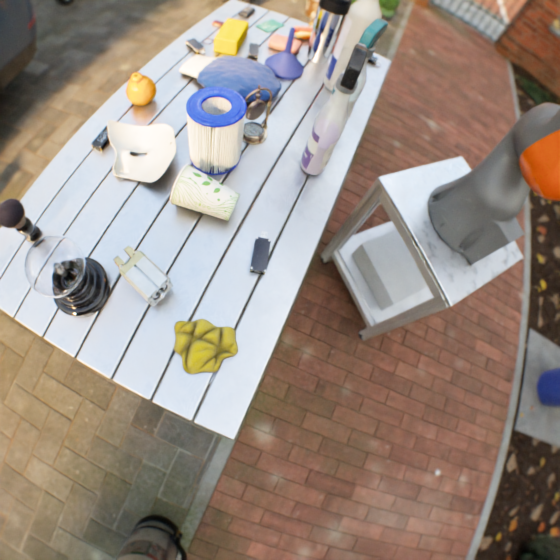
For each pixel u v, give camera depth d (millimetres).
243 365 510
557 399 1283
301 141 674
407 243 849
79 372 1079
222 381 496
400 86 1958
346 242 1212
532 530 1179
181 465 1054
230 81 640
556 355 1523
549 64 2511
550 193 511
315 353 1275
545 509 1226
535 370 1458
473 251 797
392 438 1221
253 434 1137
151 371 480
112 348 478
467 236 788
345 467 1155
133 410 1081
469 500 1185
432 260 797
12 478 893
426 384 1320
